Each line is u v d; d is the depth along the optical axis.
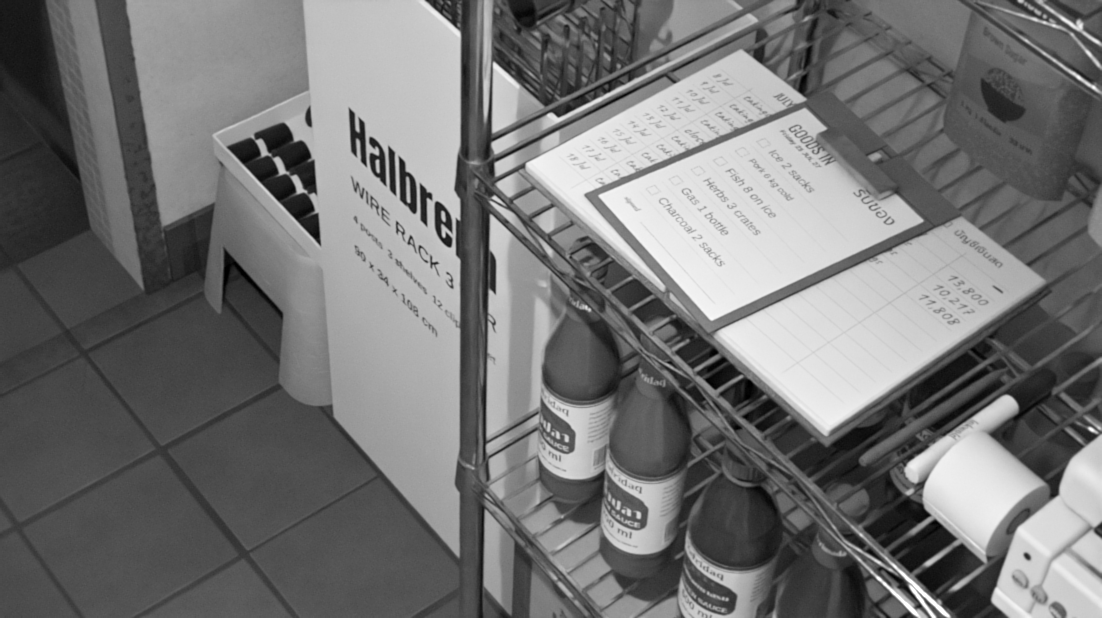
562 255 1.405
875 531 2.016
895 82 1.667
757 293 1.359
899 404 1.877
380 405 2.266
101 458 2.361
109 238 2.584
